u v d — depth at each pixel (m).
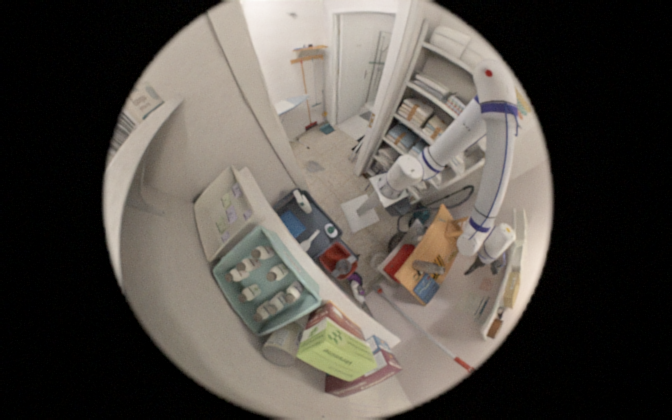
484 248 0.218
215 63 0.073
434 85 0.373
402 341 0.358
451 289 0.423
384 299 0.937
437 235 0.672
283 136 0.391
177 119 0.094
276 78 0.937
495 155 0.105
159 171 0.110
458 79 0.274
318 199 1.729
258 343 0.129
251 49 0.096
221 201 0.318
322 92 1.435
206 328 0.070
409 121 0.756
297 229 0.762
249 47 0.087
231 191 0.328
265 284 0.243
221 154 0.265
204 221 0.257
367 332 0.194
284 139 0.406
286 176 0.614
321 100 1.691
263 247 0.236
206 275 0.173
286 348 0.115
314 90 1.432
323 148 2.027
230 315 0.145
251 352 0.094
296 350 0.125
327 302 0.228
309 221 0.796
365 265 1.426
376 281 1.343
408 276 0.599
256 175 0.450
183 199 0.222
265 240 0.280
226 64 0.093
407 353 0.245
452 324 0.211
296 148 2.046
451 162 0.629
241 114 0.226
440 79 0.404
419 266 0.537
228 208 0.295
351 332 0.154
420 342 0.264
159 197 0.123
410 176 0.492
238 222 0.296
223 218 0.299
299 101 1.202
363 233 1.565
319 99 1.648
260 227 0.221
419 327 0.348
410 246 0.937
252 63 0.127
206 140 0.196
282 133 0.377
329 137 2.116
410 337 0.349
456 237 0.631
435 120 0.617
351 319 0.213
